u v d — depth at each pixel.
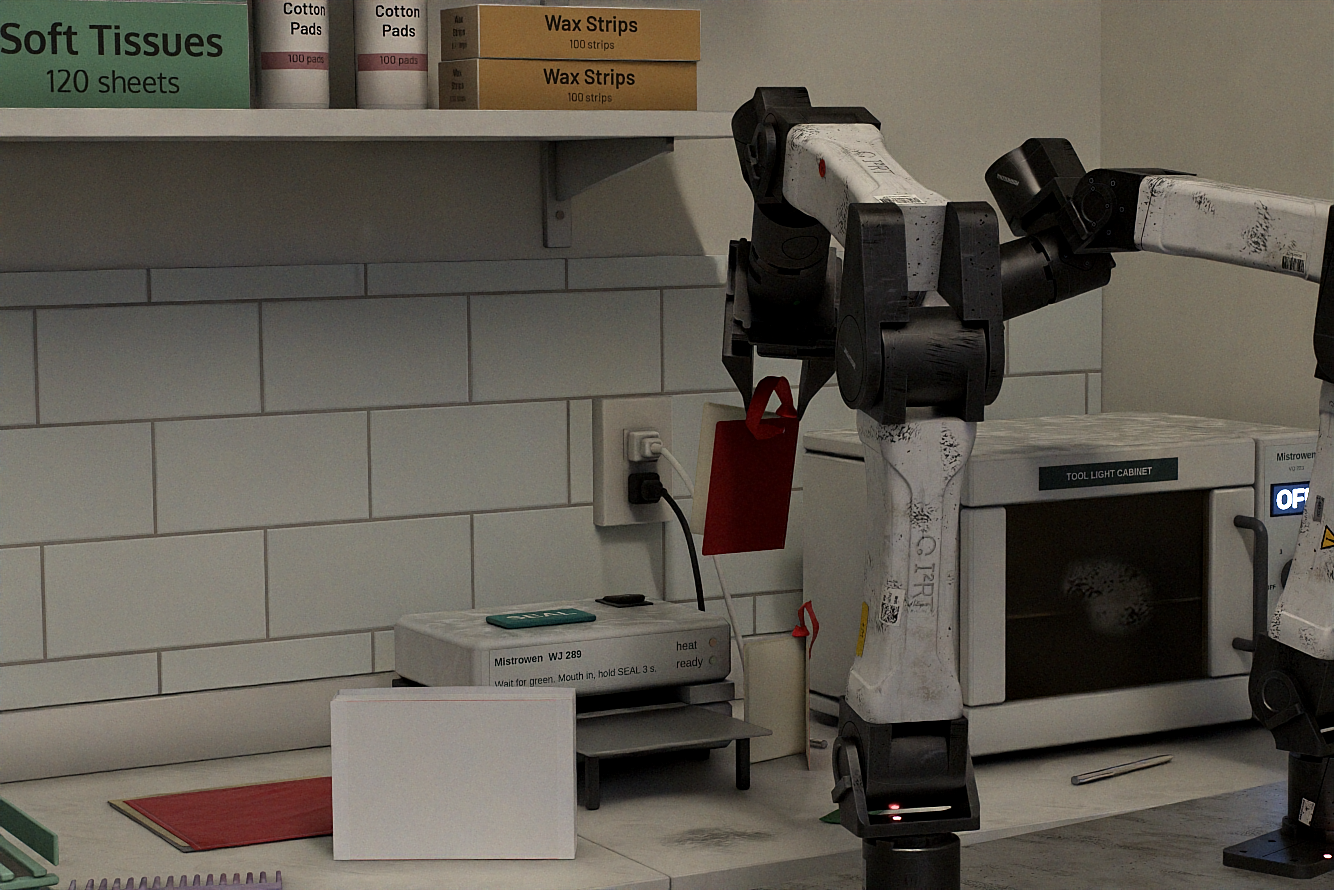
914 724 1.764
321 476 2.462
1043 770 2.355
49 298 2.331
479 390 2.530
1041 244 2.139
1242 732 2.506
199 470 2.407
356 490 2.480
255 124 2.162
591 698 2.394
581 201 2.574
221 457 2.416
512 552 2.560
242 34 2.214
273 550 2.446
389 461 2.493
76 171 2.341
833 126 1.868
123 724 2.384
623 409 2.578
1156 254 2.788
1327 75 2.558
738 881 2.038
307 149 2.439
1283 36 2.607
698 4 2.617
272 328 2.429
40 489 2.340
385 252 2.483
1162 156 2.772
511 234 2.542
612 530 2.609
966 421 1.706
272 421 2.436
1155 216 2.056
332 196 2.454
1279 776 2.323
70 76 2.145
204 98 2.202
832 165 1.807
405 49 2.312
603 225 2.587
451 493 2.525
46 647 2.354
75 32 2.144
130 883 1.981
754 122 1.994
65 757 2.361
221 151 2.401
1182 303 2.757
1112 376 2.861
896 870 1.739
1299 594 1.988
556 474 2.575
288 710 2.457
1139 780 2.313
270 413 2.434
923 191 1.745
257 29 2.274
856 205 1.698
